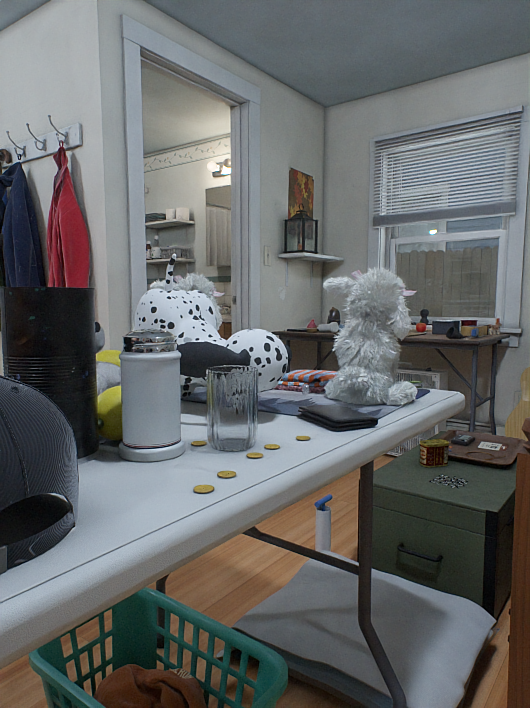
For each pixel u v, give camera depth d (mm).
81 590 356
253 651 1067
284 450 641
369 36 2623
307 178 3454
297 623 1268
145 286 2405
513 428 2706
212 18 2460
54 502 477
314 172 3519
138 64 2301
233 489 509
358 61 2891
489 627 1304
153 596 1254
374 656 993
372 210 3405
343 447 664
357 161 3460
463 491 1581
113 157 2246
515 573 1071
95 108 2210
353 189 3494
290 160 3288
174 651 1376
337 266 3614
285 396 989
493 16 2456
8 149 2627
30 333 552
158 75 3073
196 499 483
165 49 2414
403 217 3247
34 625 329
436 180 3112
